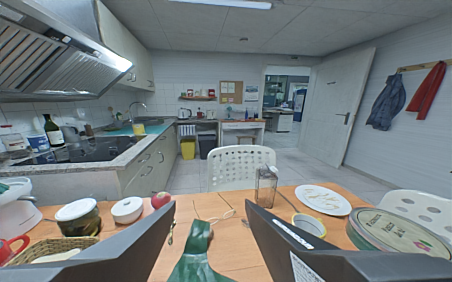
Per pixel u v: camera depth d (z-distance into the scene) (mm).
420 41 1396
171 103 2362
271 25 1451
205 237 411
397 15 1282
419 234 381
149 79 1992
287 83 4592
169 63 2185
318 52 2256
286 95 4711
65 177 629
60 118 1013
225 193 648
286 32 1599
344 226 478
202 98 2404
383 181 1716
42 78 622
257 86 2469
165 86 2271
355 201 597
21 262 339
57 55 582
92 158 716
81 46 606
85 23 860
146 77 1875
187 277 331
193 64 2234
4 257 336
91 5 918
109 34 1097
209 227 445
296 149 2967
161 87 2267
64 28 509
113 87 1583
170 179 1831
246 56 2301
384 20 1360
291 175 1930
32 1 532
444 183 1294
